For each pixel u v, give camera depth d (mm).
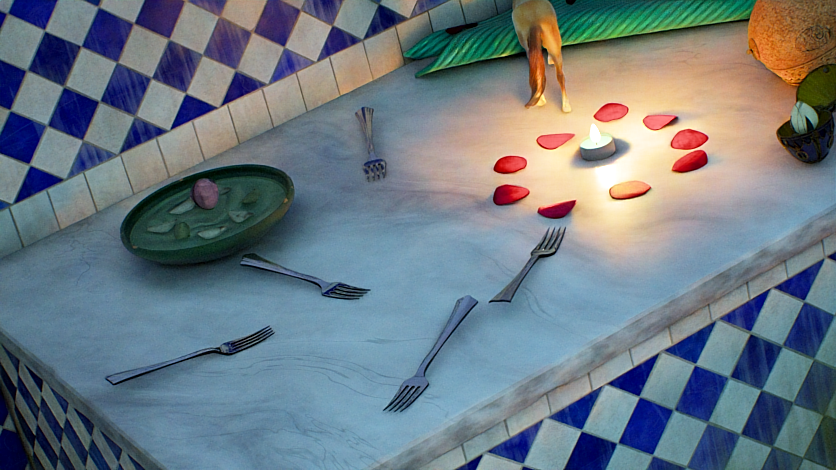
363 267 2218
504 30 2610
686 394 2073
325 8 2607
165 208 2400
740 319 2081
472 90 2563
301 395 2014
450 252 2199
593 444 2026
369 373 2018
